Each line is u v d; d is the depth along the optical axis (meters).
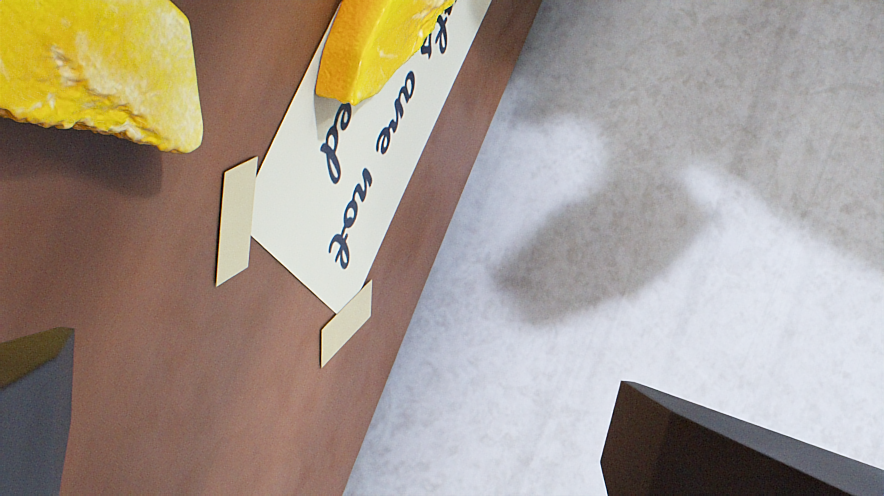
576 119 0.547
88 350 0.316
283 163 0.380
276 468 0.446
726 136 0.540
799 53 0.543
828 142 0.536
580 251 0.537
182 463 0.381
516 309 0.536
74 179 0.288
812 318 0.524
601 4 0.555
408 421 0.532
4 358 0.100
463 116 0.503
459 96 0.492
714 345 0.526
